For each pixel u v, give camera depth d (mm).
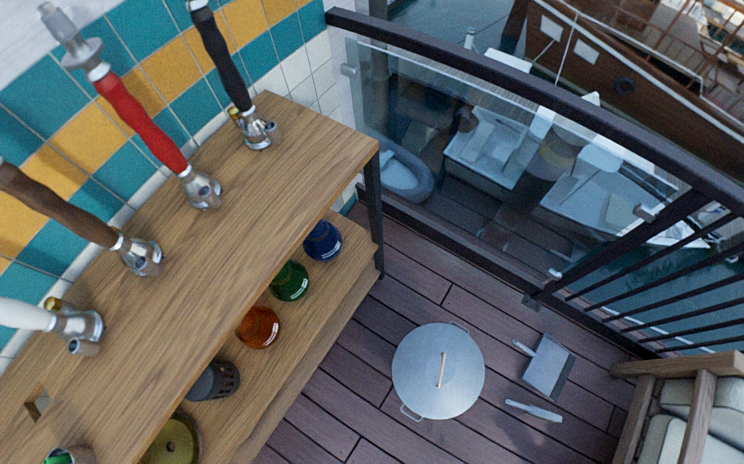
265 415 1095
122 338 444
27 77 306
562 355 1323
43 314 350
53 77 336
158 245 515
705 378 771
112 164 484
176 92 534
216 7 509
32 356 417
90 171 451
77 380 406
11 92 296
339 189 587
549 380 1274
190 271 503
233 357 907
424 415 938
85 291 479
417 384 971
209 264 510
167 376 422
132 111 356
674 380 949
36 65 309
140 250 467
